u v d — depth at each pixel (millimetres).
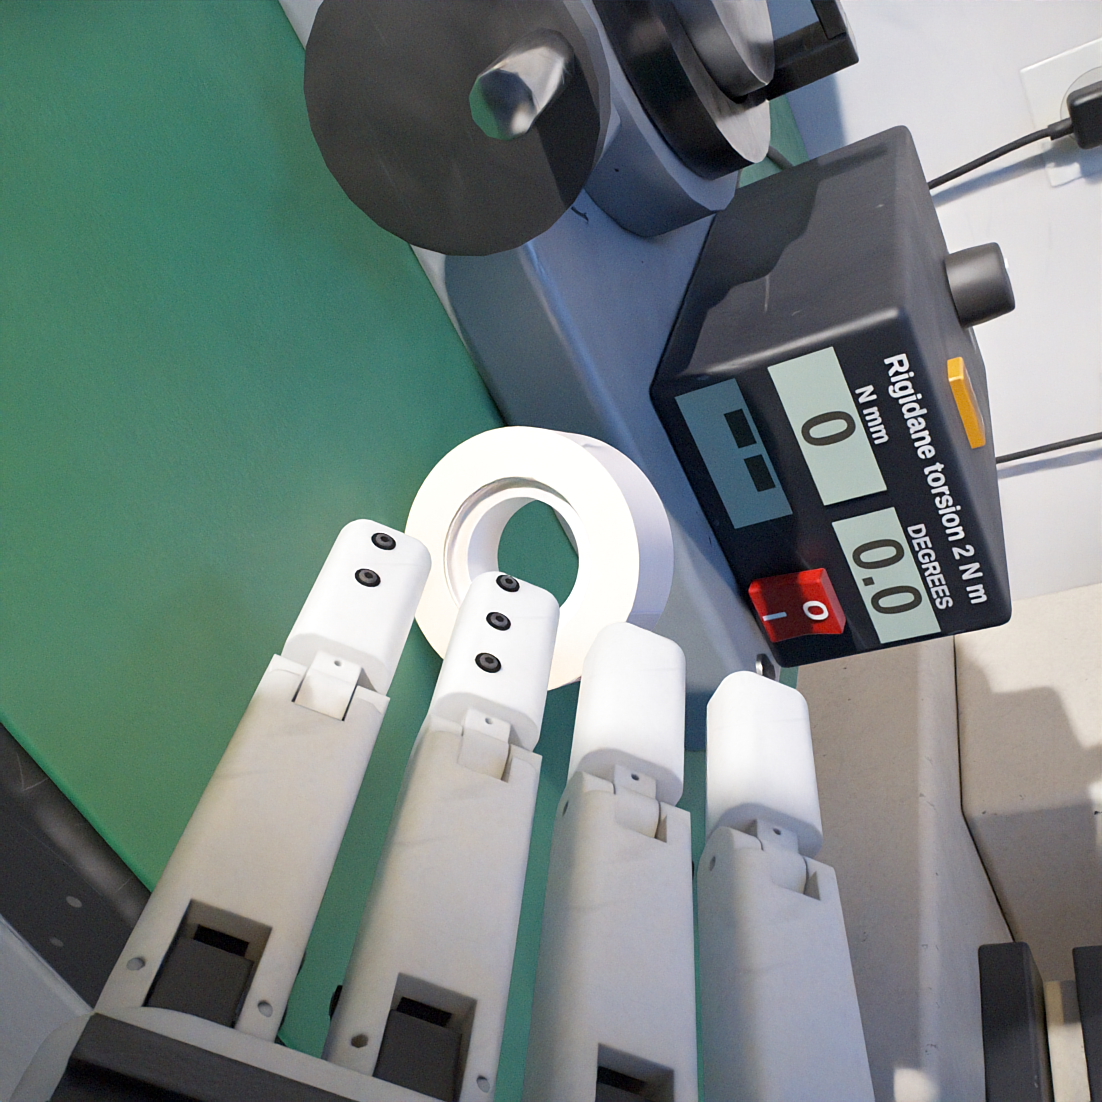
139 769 173
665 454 318
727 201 354
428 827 124
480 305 284
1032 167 789
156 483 190
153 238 204
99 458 181
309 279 242
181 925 108
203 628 192
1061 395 875
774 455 316
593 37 218
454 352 290
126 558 181
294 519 219
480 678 149
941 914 659
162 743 178
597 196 313
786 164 703
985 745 811
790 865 145
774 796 152
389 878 118
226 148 228
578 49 214
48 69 191
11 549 163
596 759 149
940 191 813
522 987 249
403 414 262
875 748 770
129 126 205
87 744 166
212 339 211
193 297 209
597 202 315
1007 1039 665
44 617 165
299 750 126
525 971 252
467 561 243
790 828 152
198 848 111
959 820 770
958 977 658
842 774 764
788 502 323
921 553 321
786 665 357
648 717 155
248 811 116
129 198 201
